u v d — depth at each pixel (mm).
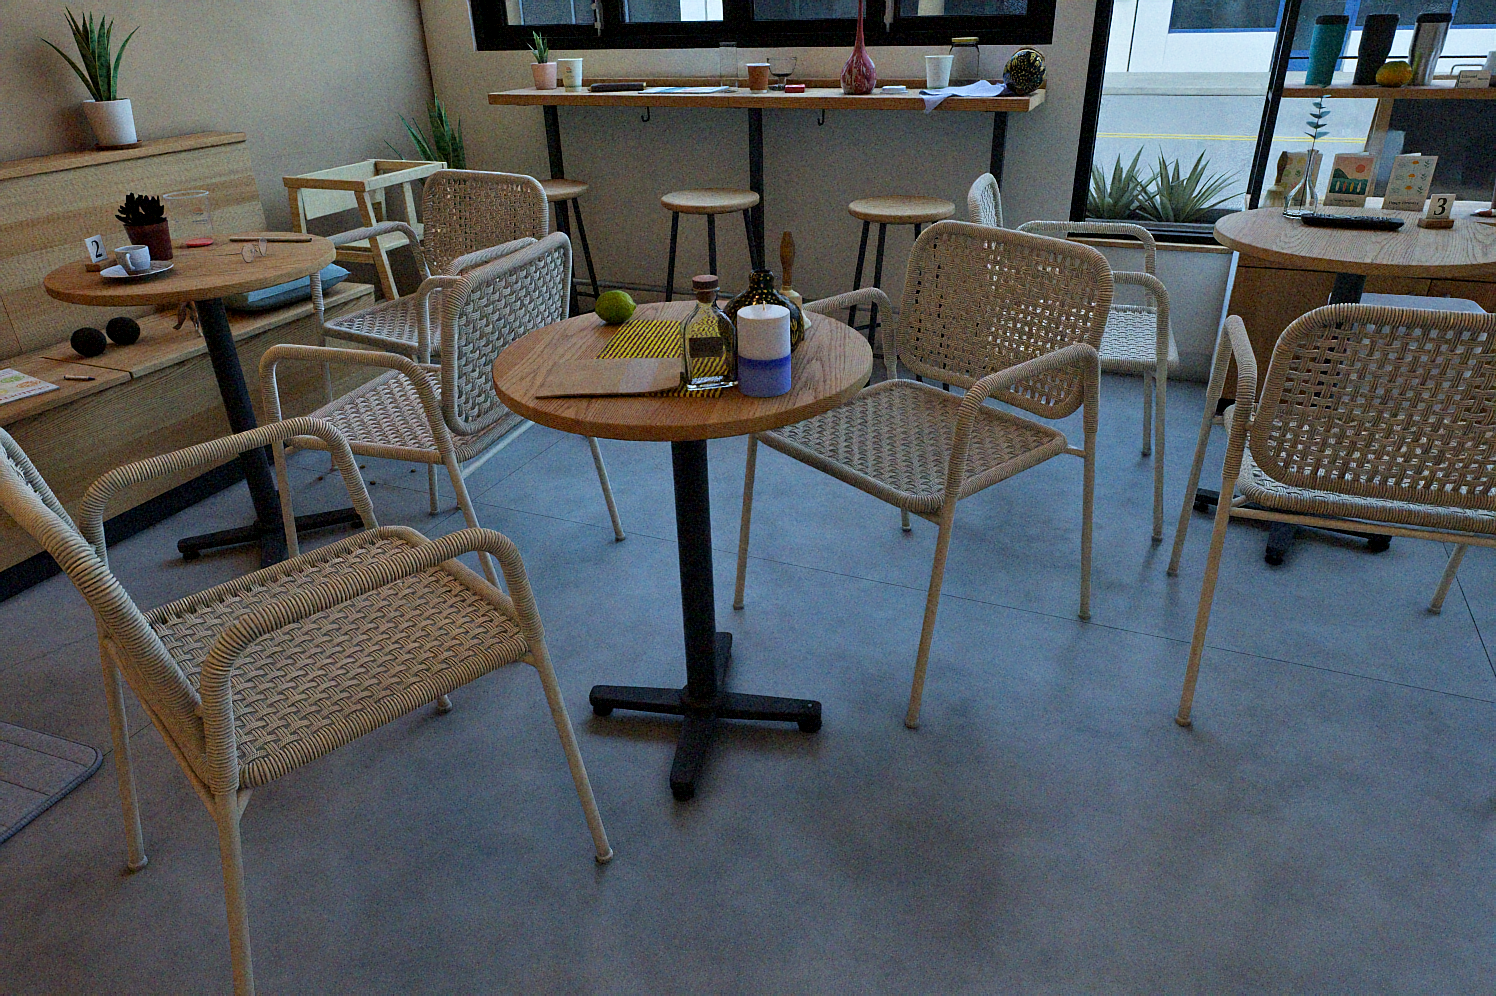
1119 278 2202
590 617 2218
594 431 1312
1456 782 1689
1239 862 1549
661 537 2539
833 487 2769
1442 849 1561
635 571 2391
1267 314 2933
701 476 1630
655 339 1600
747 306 1371
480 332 1889
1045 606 2206
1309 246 2050
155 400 2608
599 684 1999
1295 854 1560
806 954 1423
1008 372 1649
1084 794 1689
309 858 1610
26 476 1288
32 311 2680
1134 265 3348
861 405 2146
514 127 4077
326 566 1585
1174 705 1890
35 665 2114
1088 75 3171
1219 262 3239
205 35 3171
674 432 1291
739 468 2898
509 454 3036
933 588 1742
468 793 1733
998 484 2756
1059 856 1570
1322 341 1514
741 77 3606
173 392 2653
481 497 2775
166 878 1582
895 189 3559
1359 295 2194
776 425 1324
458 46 4016
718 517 2628
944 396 2157
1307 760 1747
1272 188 2843
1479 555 2347
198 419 2736
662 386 1383
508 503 2737
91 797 1751
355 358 1844
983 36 3244
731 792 1717
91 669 2095
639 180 3954
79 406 2425
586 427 1314
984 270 2043
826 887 1528
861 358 1501
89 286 2042
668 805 1694
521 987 1388
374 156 3910
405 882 1561
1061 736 1821
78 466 2447
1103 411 3207
